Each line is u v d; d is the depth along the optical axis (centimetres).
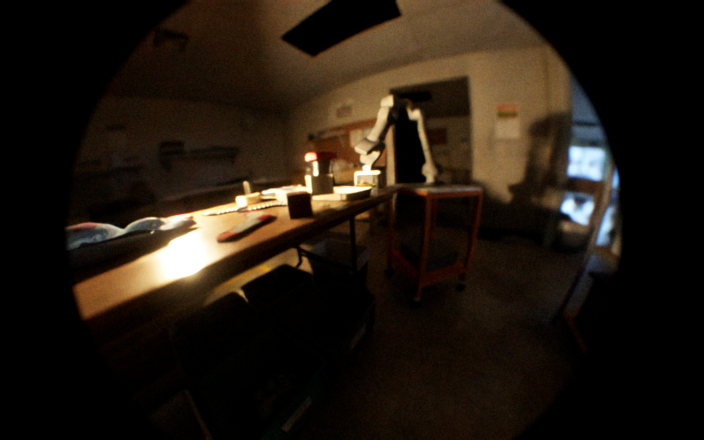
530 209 152.9
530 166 140.5
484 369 51.5
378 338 80.3
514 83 119.4
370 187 62.2
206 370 47.5
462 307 90.3
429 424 37.9
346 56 161.0
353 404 49.2
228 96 208.0
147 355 44.3
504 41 98.8
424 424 38.3
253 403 43.5
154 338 48.5
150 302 11.6
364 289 85.8
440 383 51.7
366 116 236.5
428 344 71.6
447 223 248.6
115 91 95.8
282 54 143.5
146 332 71.8
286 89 229.2
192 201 217.6
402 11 90.9
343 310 94.1
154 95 136.9
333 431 39.7
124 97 110.3
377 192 67.6
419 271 88.6
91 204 105.0
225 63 134.0
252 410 41.0
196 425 31.0
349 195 50.0
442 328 79.1
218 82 165.5
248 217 38.9
